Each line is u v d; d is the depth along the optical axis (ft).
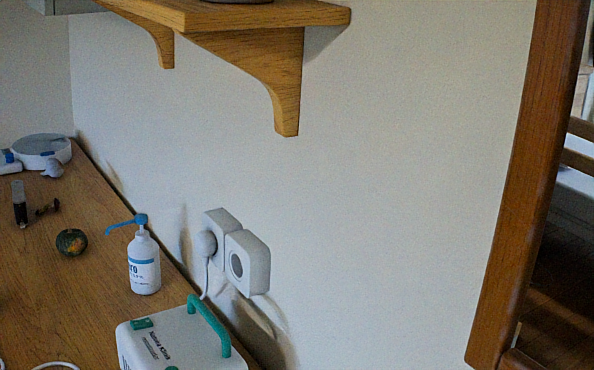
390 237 2.155
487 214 1.750
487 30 1.618
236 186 3.137
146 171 4.385
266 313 3.122
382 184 2.139
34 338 3.207
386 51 1.989
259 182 2.915
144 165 4.401
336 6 2.084
